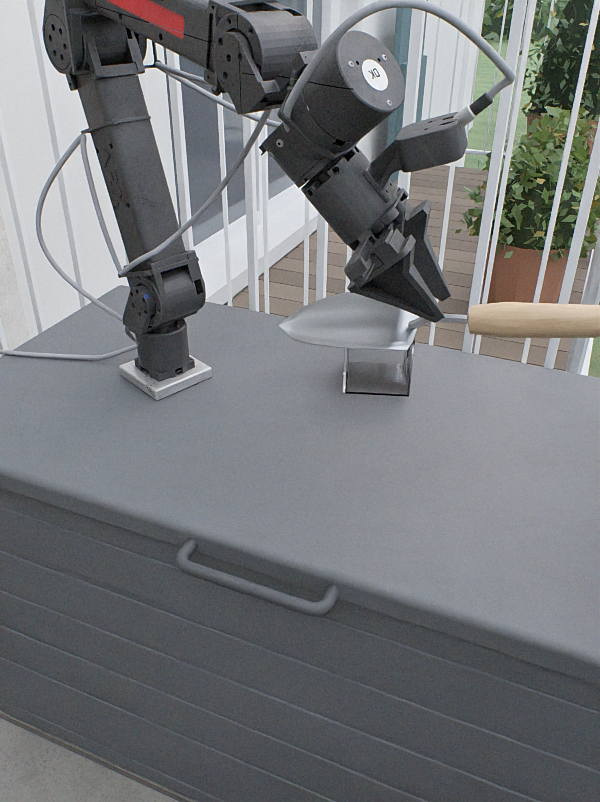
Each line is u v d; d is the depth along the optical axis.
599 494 0.685
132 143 0.720
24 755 1.009
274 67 0.530
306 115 0.506
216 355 0.916
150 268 0.749
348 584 0.591
